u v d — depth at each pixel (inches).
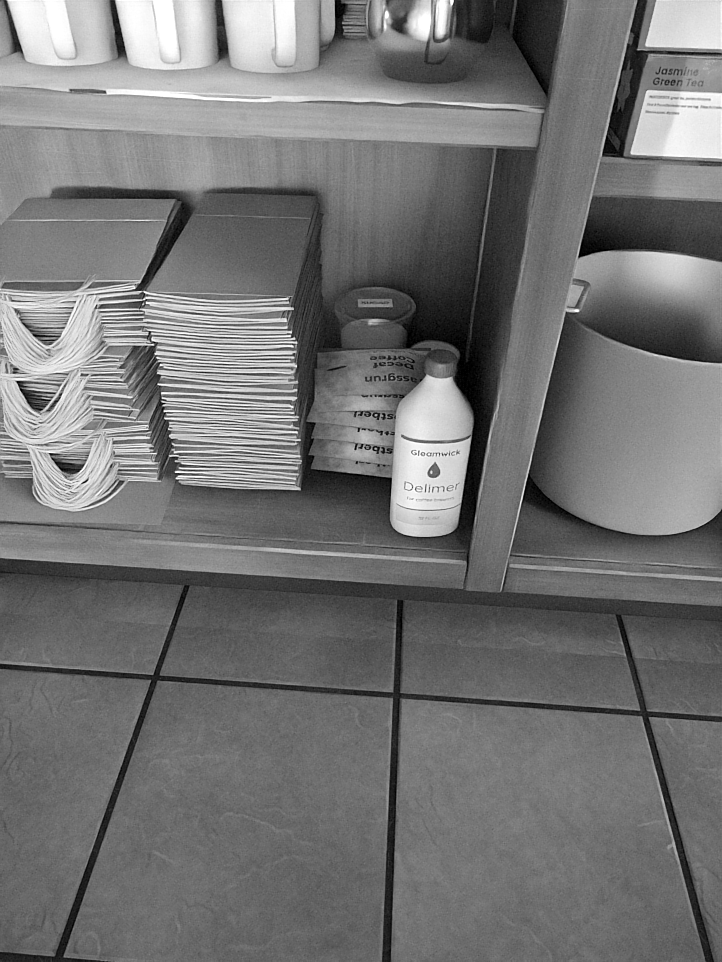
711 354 35.99
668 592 32.41
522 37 28.94
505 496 29.22
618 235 39.83
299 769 30.88
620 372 28.22
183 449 33.90
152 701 33.30
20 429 31.81
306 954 25.53
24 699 33.23
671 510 31.77
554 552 32.68
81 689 33.70
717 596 32.36
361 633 36.59
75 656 35.14
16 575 39.15
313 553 32.43
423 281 42.46
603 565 32.11
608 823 29.37
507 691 34.11
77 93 21.07
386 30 21.66
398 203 39.52
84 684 33.91
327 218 40.36
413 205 39.54
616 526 32.90
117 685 33.91
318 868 27.78
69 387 31.41
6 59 24.30
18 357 29.53
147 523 33.57
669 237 39.70
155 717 32.66
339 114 20.93
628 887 27.49
